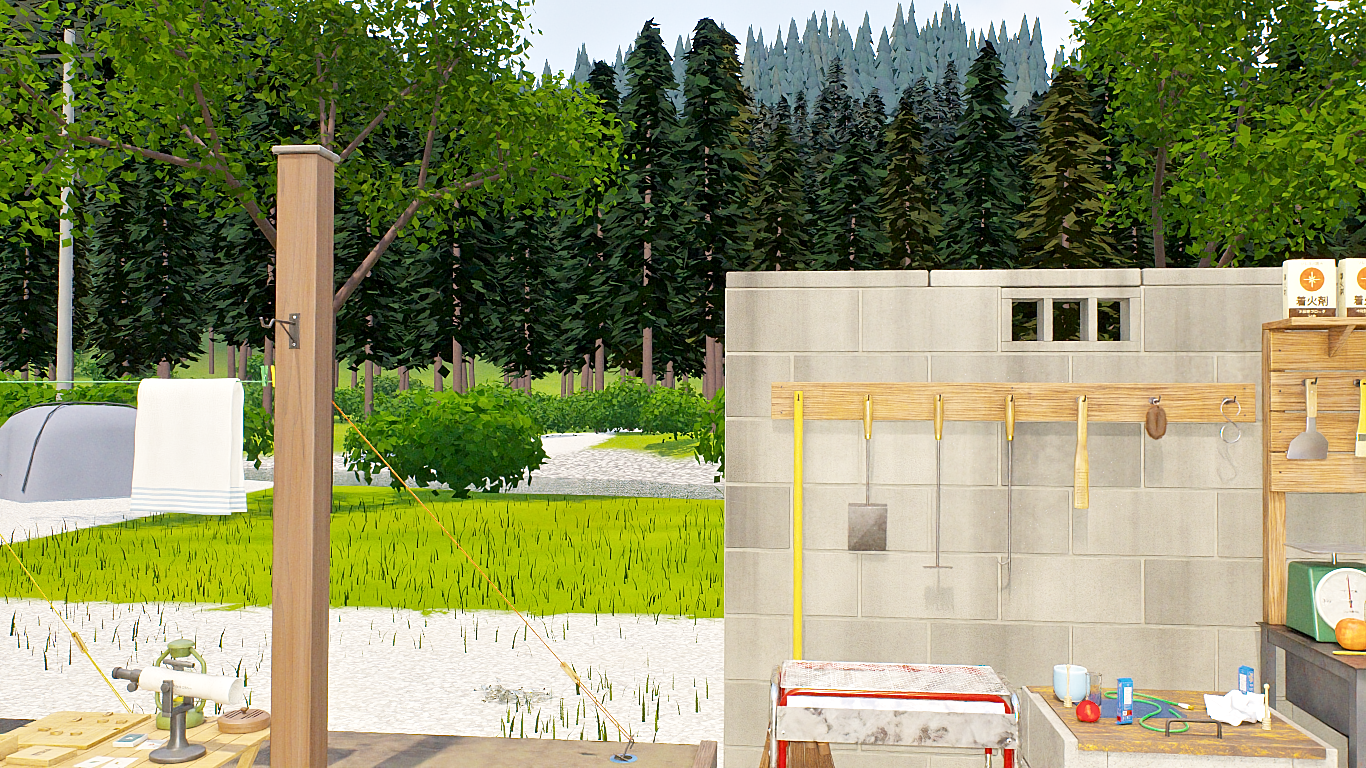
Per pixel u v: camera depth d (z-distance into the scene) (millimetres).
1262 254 16988
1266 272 3200
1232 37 18500
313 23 16029
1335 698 2812
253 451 23530
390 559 10212
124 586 8773
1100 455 3240
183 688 3051
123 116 13374
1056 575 3246
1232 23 17956
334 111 16036
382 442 23866
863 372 3318
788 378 3341
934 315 3299
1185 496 3212
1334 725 2817
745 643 3339
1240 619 3189
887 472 3304
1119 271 3244
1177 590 3209
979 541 3272
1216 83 15271
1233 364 3205
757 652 3335
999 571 3269
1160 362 3227
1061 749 2735
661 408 44262
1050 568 3249
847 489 3316
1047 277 3266
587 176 16986
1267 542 3141
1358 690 2609
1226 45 19843
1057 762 2778
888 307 3313
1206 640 3198
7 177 12932
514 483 19324
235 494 3277
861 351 3324
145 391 3314
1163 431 3157
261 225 15028
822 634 3315
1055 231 48879
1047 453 3256
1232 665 3189
